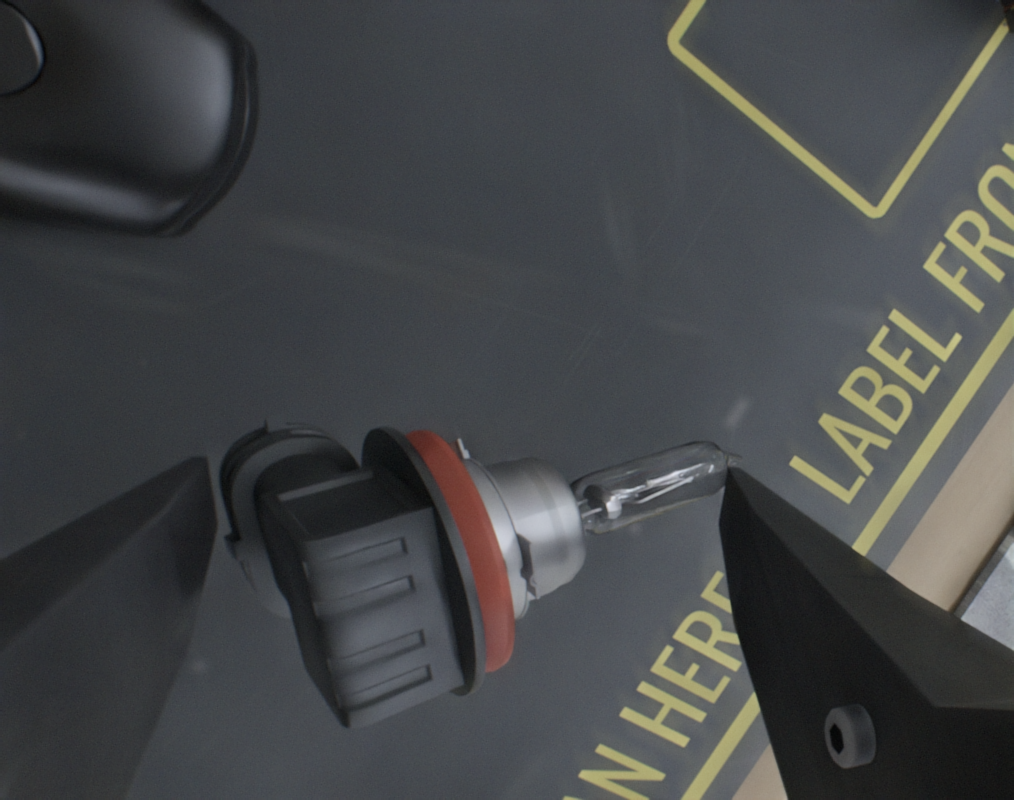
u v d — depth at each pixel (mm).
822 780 102
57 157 121
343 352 155
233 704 162
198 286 146
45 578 79
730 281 173
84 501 148
